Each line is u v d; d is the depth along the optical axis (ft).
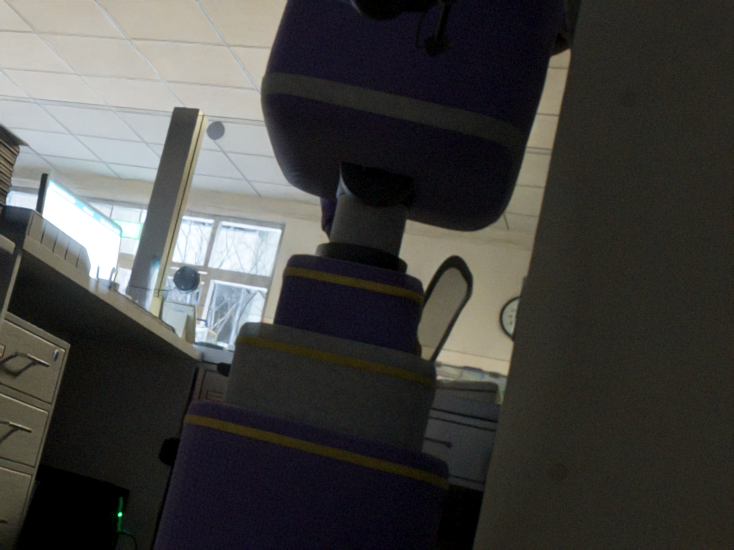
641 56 2.890
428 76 5.006
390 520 4.744
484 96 4.924
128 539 11.115
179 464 5.102
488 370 26.503
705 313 2.674
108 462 11.417
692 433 2.620
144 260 12.698
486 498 2.767
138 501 11.175
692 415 2.629
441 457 10.222
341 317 5.238
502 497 2.752
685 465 2.608
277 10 19.225
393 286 5.204
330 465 4.853
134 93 24.975
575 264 2.824
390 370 4.997
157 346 11.056
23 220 8.178
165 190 12.821
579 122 2.911
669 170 2.790
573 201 2.866
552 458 2.729
